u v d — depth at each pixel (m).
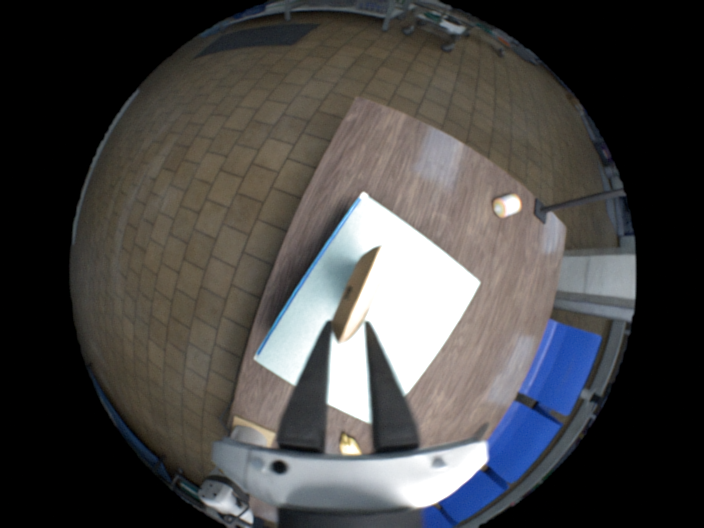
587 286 0.722
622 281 0.403
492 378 0.530
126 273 1.152
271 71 1.213
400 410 0.095
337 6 0.957
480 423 0.533
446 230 0.510
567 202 0.398
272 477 0.058
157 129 1.135
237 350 1.244
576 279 0.827
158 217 1.178
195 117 1.175
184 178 1.190
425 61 1.305
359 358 0.345
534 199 0.534
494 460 0.821
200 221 1.211
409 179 0.501
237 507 0.183
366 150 0.492
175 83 1.110
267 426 0.485
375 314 0.346
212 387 1.230
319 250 0.489
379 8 0.910
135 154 1.118
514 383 0.540
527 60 1.394
